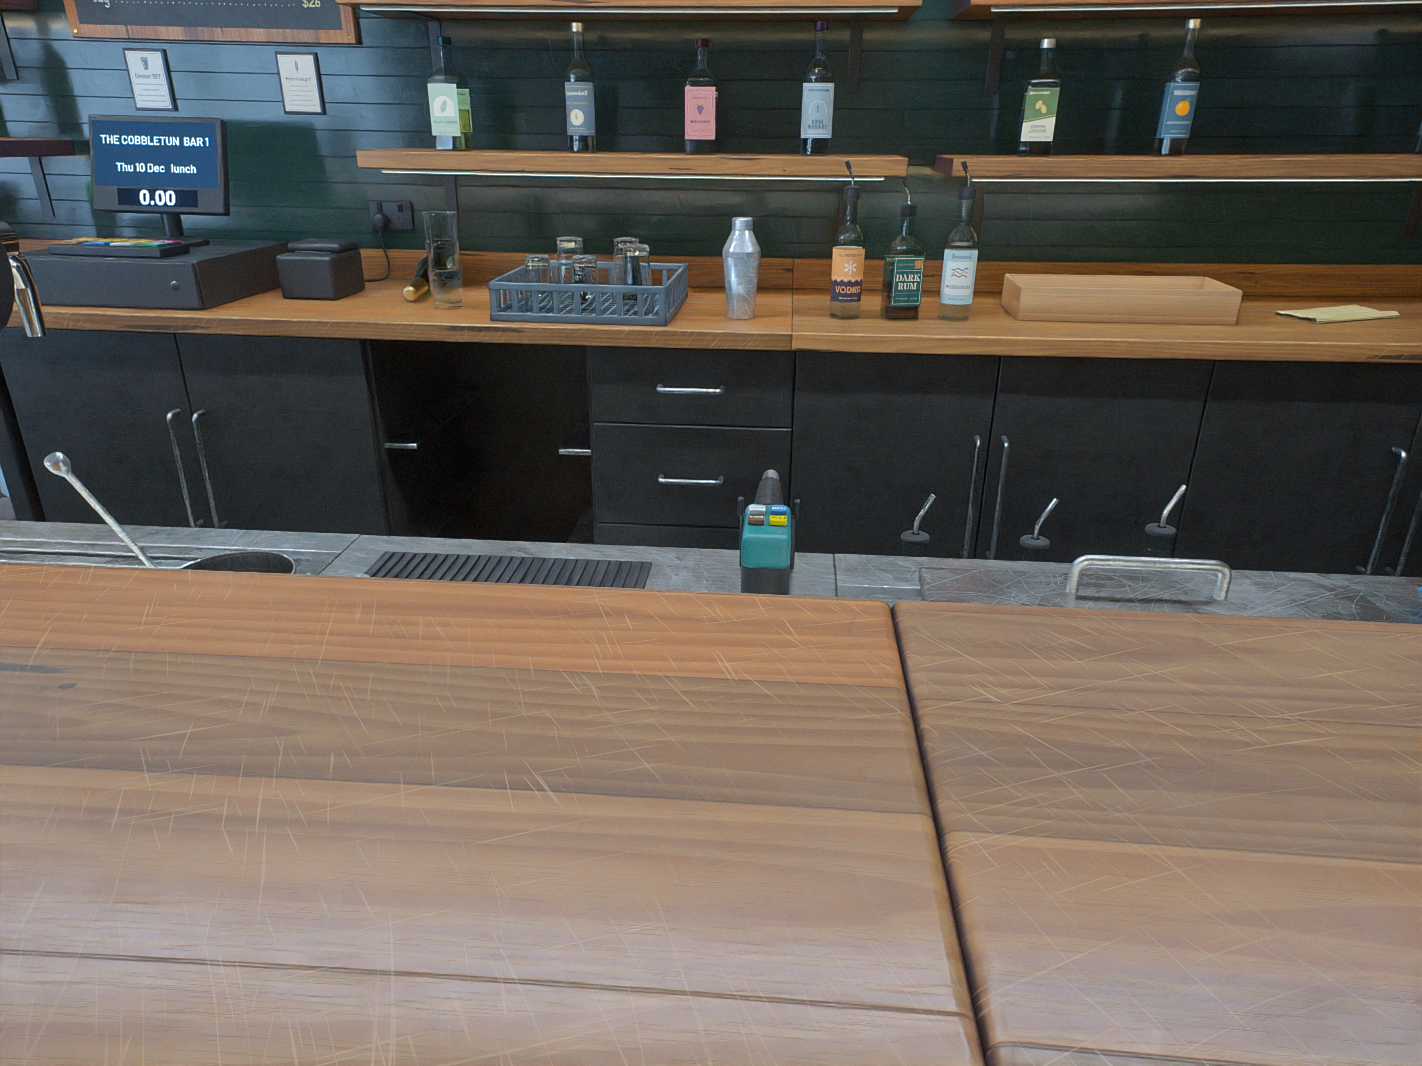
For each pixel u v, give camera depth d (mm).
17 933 314
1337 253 2501
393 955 305
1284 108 2385
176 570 565
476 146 2566
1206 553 2218
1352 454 2105
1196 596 956
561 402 2802
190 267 2177
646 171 2269
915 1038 279
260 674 459
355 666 466
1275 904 330
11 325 2207
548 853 347
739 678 458
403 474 2433
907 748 408
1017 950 309
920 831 360
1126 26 2344
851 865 343
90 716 426
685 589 1000
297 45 2509
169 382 2261
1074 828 363
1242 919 323
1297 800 380
